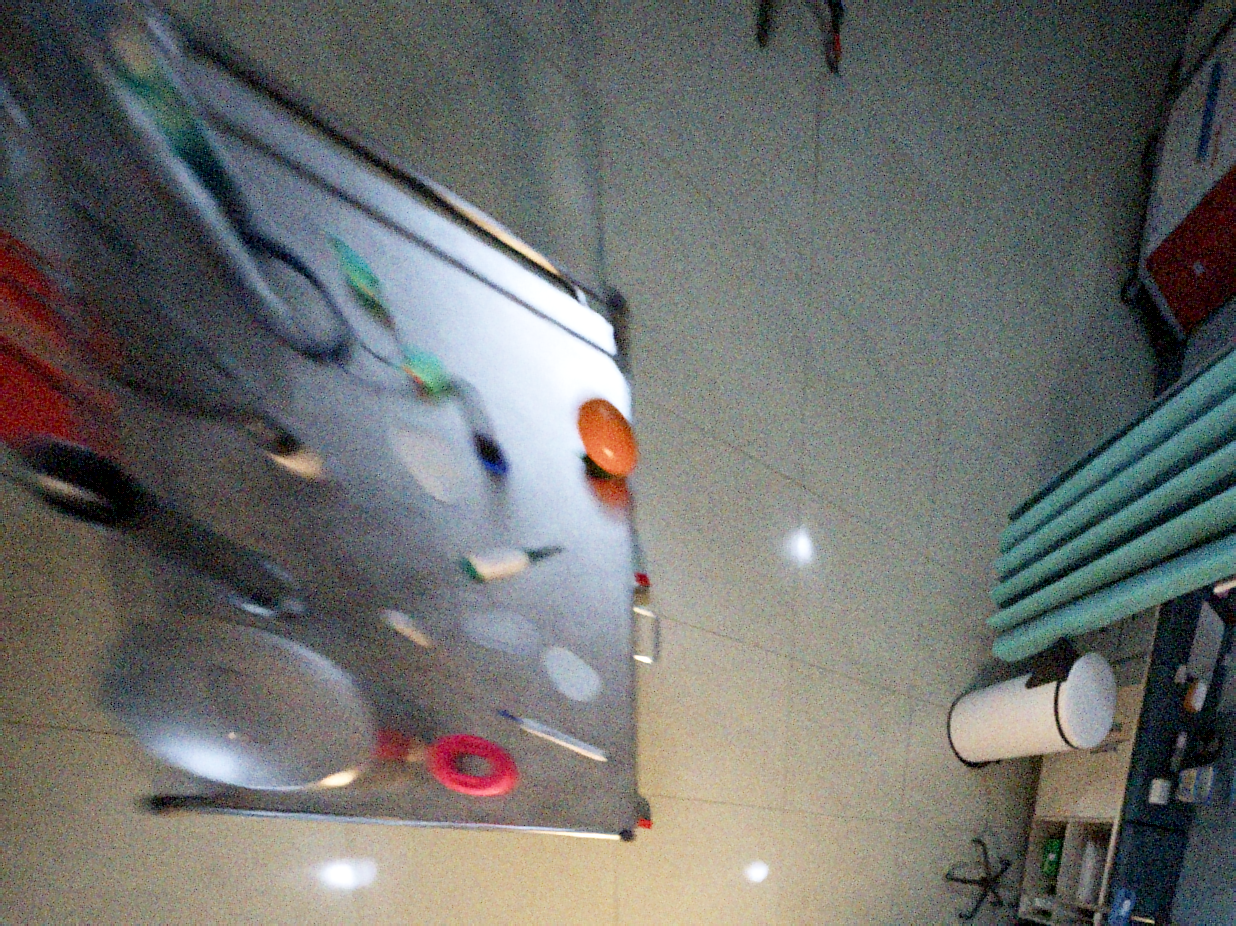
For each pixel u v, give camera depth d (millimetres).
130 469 425
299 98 411
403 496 520
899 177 1469
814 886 1851
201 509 450
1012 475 1970
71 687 856
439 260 499
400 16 901
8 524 792
